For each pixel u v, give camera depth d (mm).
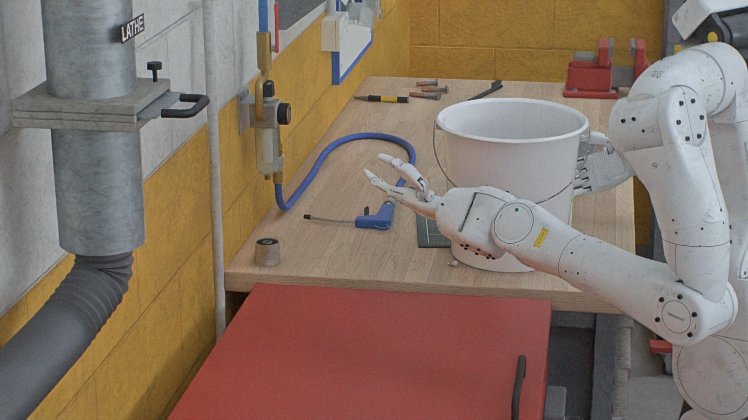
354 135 3440
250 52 2727
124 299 2058
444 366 2220
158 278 2215
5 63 1606
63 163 1562
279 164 2790
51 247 1770
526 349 2281
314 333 2345
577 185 2857
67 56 1517
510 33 4920
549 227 2086
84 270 1608
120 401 2063
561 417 2372
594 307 2508
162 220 2221
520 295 2523
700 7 2056
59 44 1517
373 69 4218
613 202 2979
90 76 1522
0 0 1584
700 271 1905
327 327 2369
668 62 1953
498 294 2530
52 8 1507
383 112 3699
